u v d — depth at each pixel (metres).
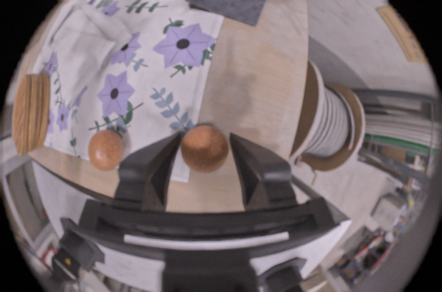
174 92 0.146
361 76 0.451
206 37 0.131
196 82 0.147
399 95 0.266
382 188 1.683
